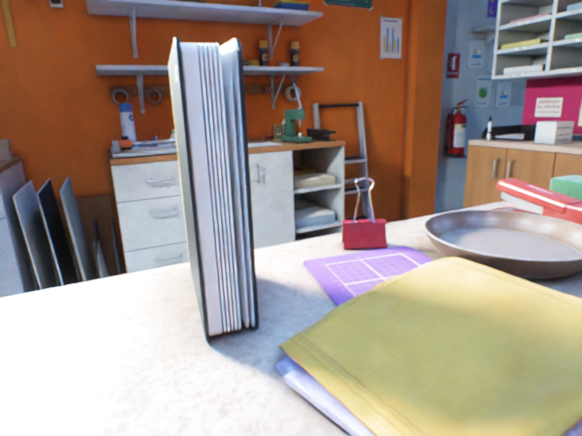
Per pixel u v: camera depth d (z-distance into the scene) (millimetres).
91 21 2205
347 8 2865
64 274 1999
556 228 456
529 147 1897
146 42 2349
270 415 217
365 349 243
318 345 250
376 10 2971
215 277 274
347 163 2974
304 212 2607
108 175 2421
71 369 262
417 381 214
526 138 2026
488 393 202
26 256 1978
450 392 205
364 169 3097
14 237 1808
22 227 1780
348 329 264
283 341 286
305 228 2463
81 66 2233
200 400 230
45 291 380
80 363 268
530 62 2269
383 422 188
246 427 209
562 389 187
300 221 2471
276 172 2252
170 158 1981
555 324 262
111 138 2382
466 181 2266
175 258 2071
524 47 1991
